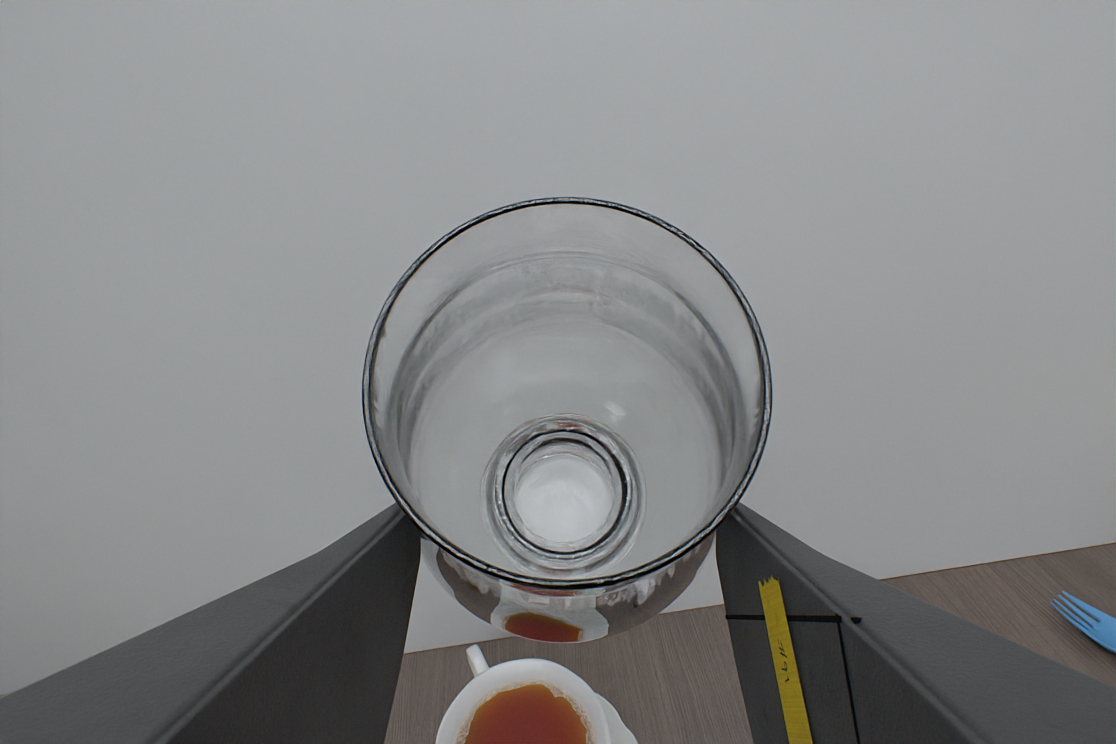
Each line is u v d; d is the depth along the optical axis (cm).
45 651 42.6
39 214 28.2
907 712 5.1
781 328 35.4
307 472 37.1
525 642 46.5
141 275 30.1
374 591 8.3
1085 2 28.1
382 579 8.6
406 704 43.0
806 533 44.4
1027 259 34.7
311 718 6.5
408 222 30.1
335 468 37.2
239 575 40.8
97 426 34.1
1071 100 30.4
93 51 25.2
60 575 39.3
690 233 31.8
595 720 35.0
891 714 5.3
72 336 31.3
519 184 29.7
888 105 29.6
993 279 35.1
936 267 34.4
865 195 31.8
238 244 29.8
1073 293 36.2
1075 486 44.9
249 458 36.2
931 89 29.4
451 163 28.9
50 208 28.1
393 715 42.4
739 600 9.2
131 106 26.3
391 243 30.5
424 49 26.4
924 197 32.2
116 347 31.8
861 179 31.3
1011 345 37.7
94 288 30.1
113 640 42.8
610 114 28.5
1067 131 31.1
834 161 30.7
